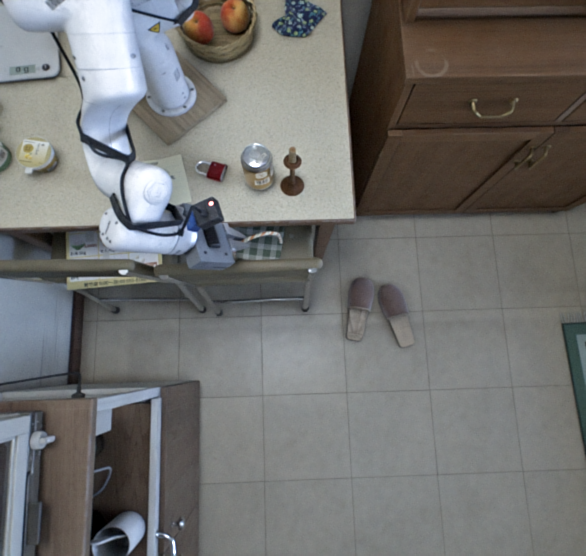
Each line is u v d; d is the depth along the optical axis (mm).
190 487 1444
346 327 1760
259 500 1631
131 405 1169
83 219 1063
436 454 1672
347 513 1627
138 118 1117
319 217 1074
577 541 1621
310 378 1719
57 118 1114
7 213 1063
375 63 1252
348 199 1084
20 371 1358
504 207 1744
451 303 1786
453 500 1641
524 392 1722
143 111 1104
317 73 1151
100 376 1709
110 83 565
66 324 1647
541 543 1618
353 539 1610
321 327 1759
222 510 1622
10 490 660
